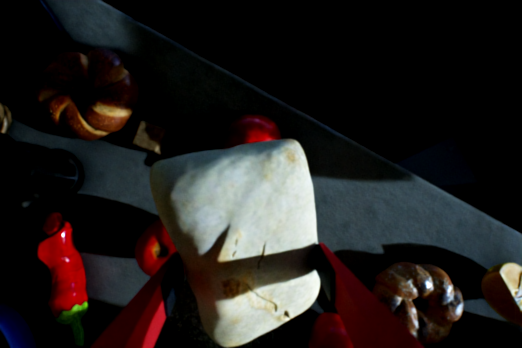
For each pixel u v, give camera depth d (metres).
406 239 0.312
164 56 0.332
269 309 0.152
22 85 0.331
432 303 0.286
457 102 1.087
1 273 0.313
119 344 0.090
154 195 0.132
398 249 0.312
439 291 0.281
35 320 0.309
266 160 0.135
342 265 0.134
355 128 1.234
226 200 0.124
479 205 0.875
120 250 0.314
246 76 1.261
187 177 0.123
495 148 1.203
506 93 0.905
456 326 0.305
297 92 1.253
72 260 0.295
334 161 0.320
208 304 0.134
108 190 0.320
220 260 0.124
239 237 0.126
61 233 0.281
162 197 0.124
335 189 0.317
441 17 1.275
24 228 0.317
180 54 0.332
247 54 1.269
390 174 0.318
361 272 0.310
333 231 0.314
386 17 1.277
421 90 1.249
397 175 0.318
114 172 0.321
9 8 0.318
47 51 0.318
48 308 0.310
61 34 0.317
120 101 0.298
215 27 1.281
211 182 0.123
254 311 0.147
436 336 0.278
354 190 0.317
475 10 1.276
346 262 0.311
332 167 0.319
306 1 1.287
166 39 0.334
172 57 0.332
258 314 0.150
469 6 1.277
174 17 1.287
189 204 0.121
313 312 0.307
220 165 0.127
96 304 0.310
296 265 0.151
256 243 0.132
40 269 0.313
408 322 0.278
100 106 0.295
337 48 1.268
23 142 0.325
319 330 0.262
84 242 0.315
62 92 0.302
